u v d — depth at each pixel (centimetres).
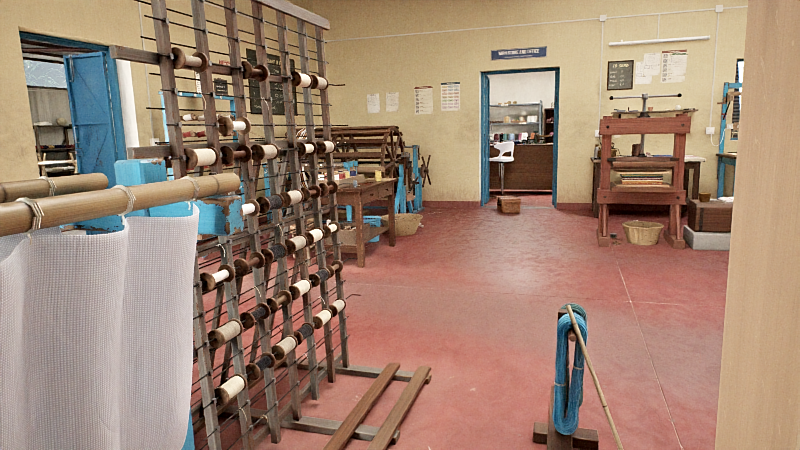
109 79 503.0
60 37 445.0
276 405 202.1
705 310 346.1
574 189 776.5
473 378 260.3
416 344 303.5
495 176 987.4
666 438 206.4
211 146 169.9
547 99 1221.2
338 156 671.2
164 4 148.8
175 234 69.6
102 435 64.1
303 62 228.8
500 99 1252.2
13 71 394.2
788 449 7.8
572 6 735.4
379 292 403.4
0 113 386.0
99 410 63.2
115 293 61.7
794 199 7.4
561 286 406.4
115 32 481.2
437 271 458.9
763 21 8.5
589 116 753.4
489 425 218.7
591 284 409.5
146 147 145.8
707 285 399.2
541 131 1235.9
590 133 756.9
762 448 8.9
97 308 59.8
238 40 180.4
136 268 68.2
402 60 818.8
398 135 715.5
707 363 269.8
